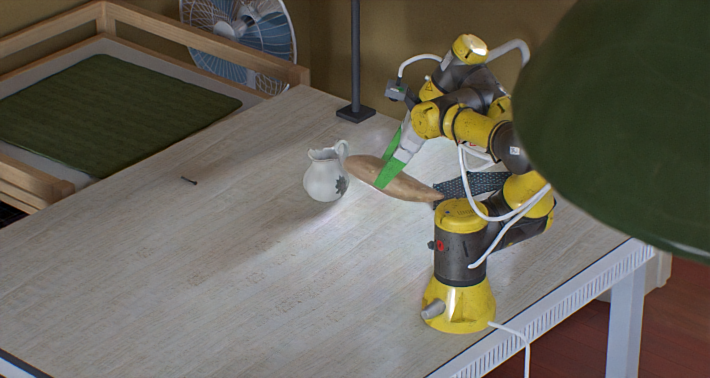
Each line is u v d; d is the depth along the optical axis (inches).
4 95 173.29
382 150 152.06
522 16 192.69
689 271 204.11
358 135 154.35
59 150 163.38
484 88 128.47
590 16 39.01
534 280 134.74
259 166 149.76
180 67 178.53
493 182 146.99
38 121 168.13
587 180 36.47
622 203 35.76
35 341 128.11
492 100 128.29
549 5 189.89
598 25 38.37
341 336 128.53
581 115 37.13
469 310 128.43
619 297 144.85
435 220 127.01
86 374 124.68
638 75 36.52
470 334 128.70
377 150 152.06
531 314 131.08
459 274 127.41
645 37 36.92
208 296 133.01
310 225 141.63
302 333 128.87
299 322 130.06
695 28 36.17
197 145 152.91
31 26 178.89
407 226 141.46
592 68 37.55
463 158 127.64
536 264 136.65
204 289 133.82
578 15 39.69
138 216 142.89
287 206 144.16
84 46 182.56
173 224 141.83
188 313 131.10
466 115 124.76
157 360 126.08
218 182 147.49
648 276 199.09
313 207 144.01
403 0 202.55
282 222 142.04
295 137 154.08
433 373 124.87
